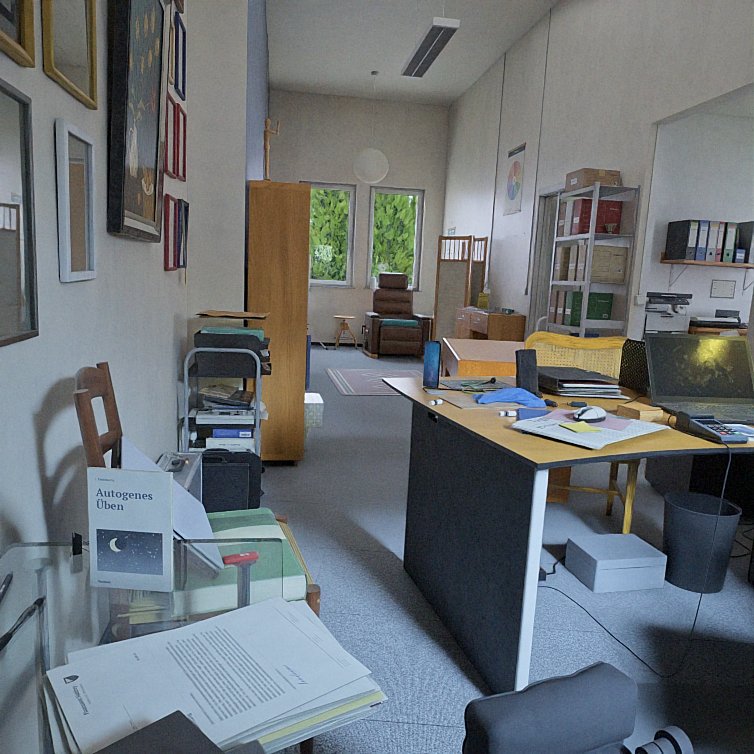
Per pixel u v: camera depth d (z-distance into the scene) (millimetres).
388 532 2782
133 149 1908
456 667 1832
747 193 5340
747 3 3536
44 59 1265
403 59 7758
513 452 1433
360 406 5465
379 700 694
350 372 7338
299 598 1294
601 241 5078
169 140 2673
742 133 5241
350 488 3336
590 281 4607
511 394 2009
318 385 6403
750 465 3060
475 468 1817
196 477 2523
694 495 2537
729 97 3770
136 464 1347
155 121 2191
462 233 8926
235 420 3072
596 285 5143
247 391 3457
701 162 5227
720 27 3750
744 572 2555
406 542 2402
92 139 1526
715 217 5330
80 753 581
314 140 9501
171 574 931
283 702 661
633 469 2602
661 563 2363
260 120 5520
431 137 9769
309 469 3627
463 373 3170
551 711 825
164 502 909
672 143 5159
